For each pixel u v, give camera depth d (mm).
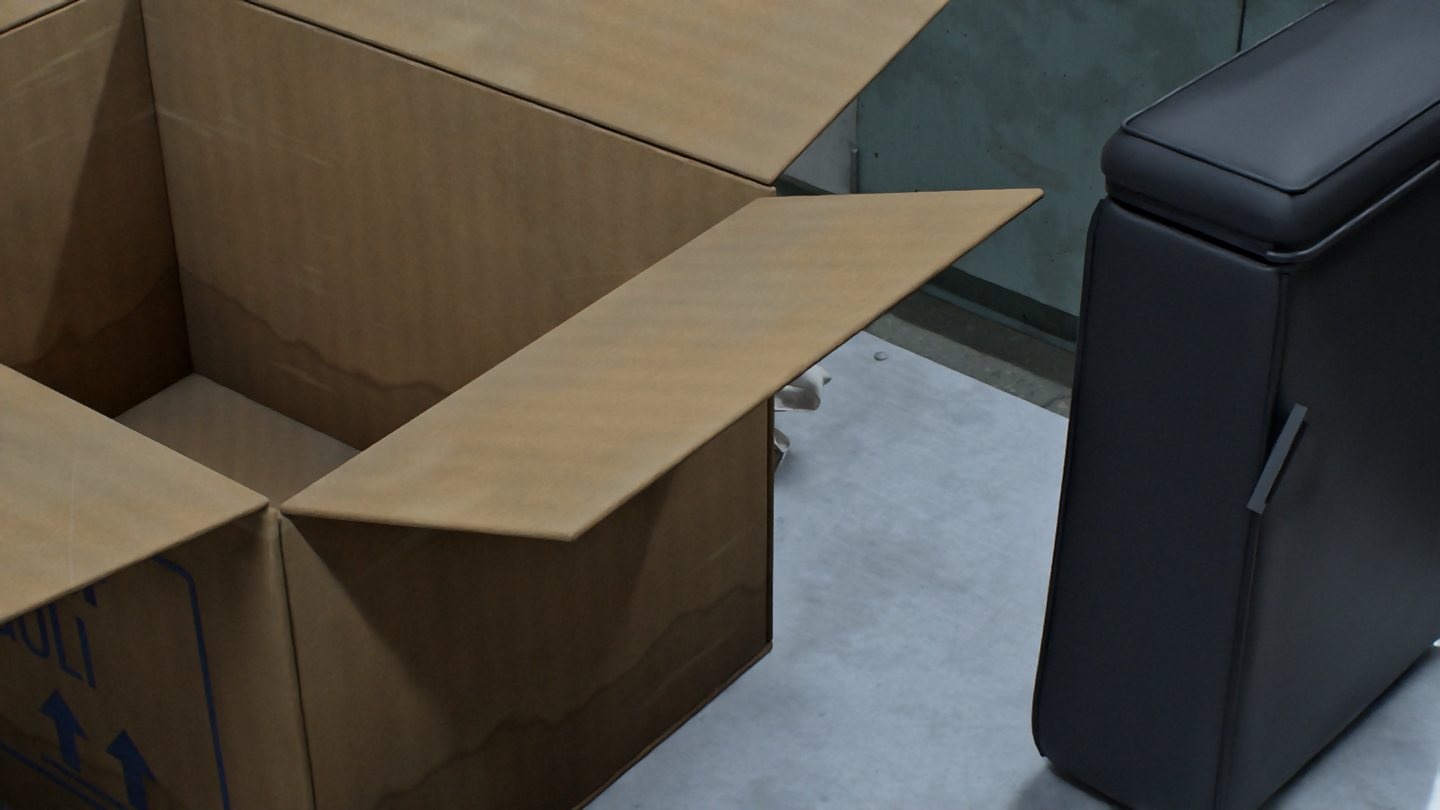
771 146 788
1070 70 2329
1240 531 718
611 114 813
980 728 846
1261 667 751
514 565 733
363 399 963
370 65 870
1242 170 670
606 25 848
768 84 811
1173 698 761
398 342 932
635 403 637
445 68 848
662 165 802
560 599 759
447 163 868
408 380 939
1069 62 2326
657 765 831
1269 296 676
